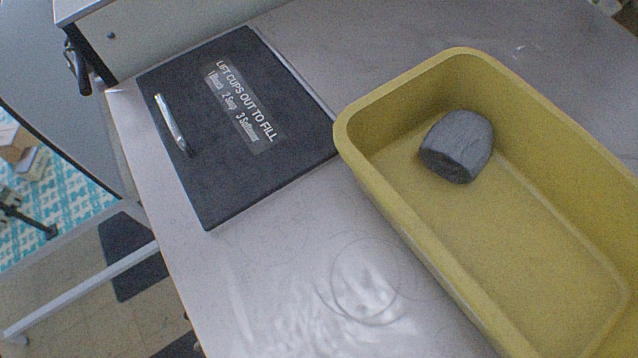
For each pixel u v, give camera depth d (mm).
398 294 333
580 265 329
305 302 334
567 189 338
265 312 331
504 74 344
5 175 1372
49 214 1253
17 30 949
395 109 368
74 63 559
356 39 532
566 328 299
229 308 335
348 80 486
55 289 1812
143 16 484
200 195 382
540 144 344
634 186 269
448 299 327
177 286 349
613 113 432
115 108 489
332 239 366
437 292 331
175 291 1788
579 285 319
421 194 384
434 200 379
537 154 353
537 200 371
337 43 529
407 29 538
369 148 394
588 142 295
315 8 581
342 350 310
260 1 586
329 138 412
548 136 331
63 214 1250
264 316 329
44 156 1367
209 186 387
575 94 452
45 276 1855
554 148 331
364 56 510
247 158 404
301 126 424
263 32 555
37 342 1648
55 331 1684
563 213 355
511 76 342
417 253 334
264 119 433
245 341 318
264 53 499
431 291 332
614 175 284
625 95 448
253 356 311
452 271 245
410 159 409
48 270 1874
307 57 516
